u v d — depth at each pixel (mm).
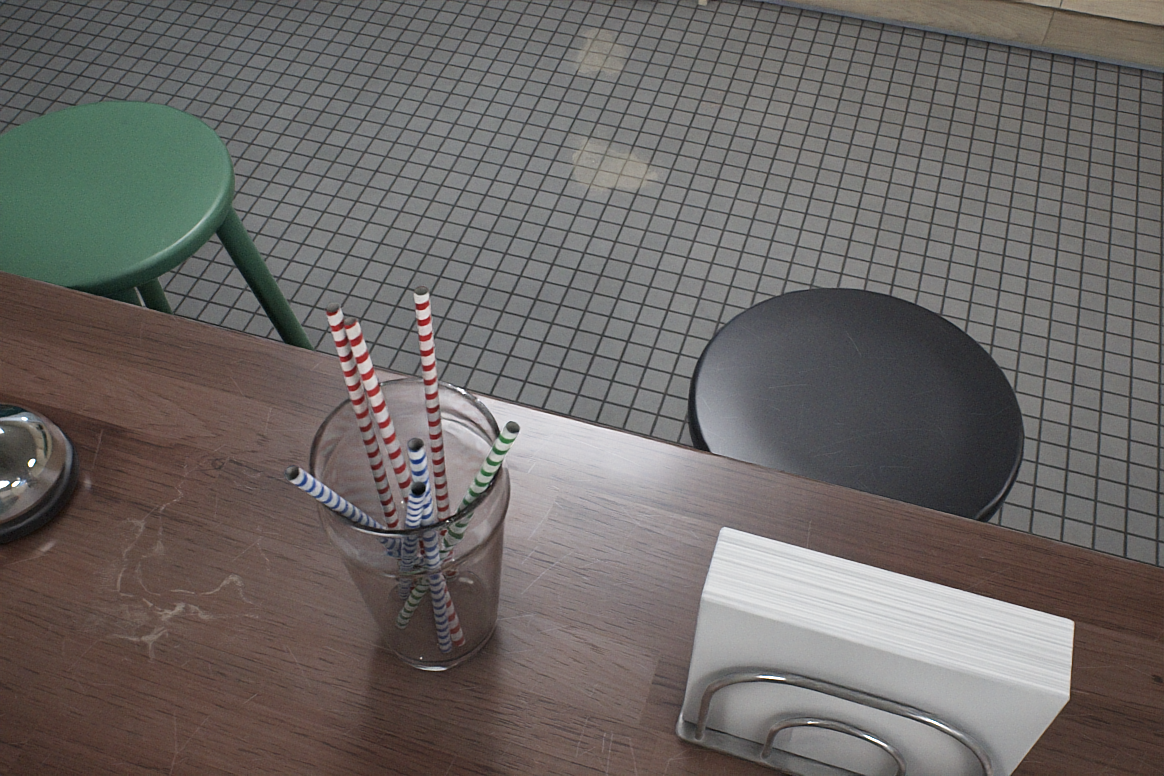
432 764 563
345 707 581
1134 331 2183
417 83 2668
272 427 692
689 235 2349
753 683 518
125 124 1412
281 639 605
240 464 675
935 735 501
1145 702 581
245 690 587
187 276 2281
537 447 682
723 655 507
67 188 1342
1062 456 2002
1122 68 2698
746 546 491
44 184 1346
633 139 2540
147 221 1304
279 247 2331
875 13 2805
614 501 658
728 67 2703
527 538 643
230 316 2213
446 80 2675
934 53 2736
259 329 2192
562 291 2252
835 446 1106
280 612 614
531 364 2136
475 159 2499
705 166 2483
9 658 598
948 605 473
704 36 2781
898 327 1199
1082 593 620
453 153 2512
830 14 2837
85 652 600
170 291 2255
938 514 652
